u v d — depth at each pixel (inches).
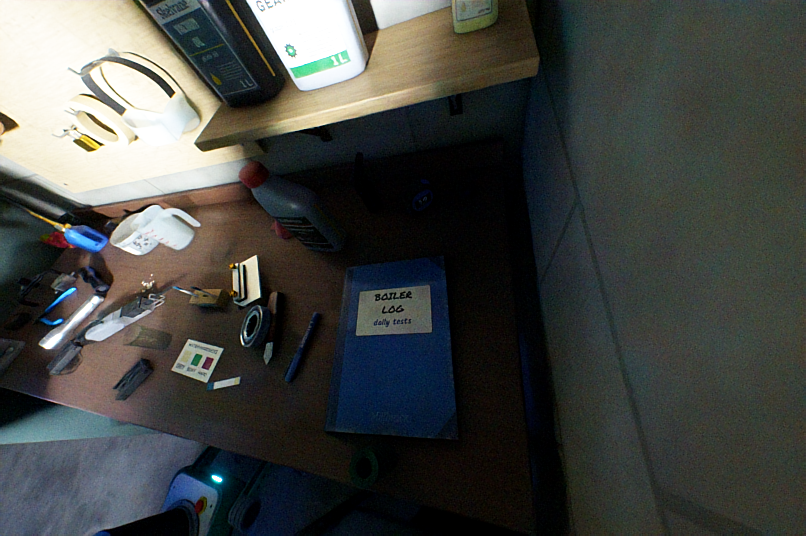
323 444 16.62
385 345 17.89
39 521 58.98
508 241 19.61
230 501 36.77
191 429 19.89
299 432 17.41
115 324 27.04
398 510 38.17
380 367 17.27
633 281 6.54
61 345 29.48
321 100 14.08
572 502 11.95
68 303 33.83
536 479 20.79
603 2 7.56
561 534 13.99
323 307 21.68
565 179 11.39
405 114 21.31
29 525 59.24
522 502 12.70
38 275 36.03
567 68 10.67
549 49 13.13
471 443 14.40
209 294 24.12
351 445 16.11
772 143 3.35
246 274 24.75
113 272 34.21
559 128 11.97
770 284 3.43
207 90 20.86
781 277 3.30
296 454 16.81
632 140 6.37
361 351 18.20
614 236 7.39
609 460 8.16
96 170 31.90
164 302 28.14
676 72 4.91
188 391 21.65
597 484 9.13
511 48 11.08
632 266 6.56
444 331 17.16
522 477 13.13
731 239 3.94
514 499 12.83
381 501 42.39
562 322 12.53
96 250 38.13
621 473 7.45
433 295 18.61
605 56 7.55
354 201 26.88
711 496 4.46
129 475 57.85
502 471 13.46
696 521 4.80
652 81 5.58
